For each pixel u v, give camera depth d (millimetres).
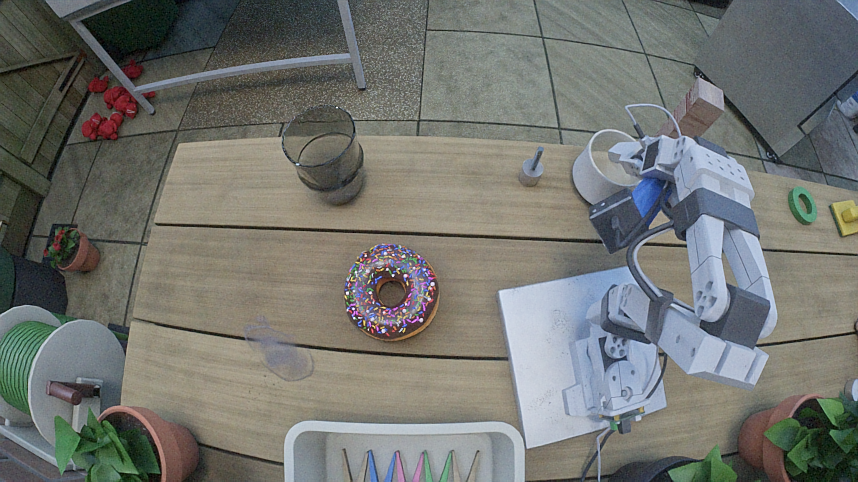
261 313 438
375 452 377
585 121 1585
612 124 1578
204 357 420
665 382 387
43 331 486
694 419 368
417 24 1833
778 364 377
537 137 1559
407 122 1605
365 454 376
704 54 1542
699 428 363
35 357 401
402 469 363
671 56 1746
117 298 1384
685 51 1766
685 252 441
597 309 352
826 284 408
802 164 1492
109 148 1681
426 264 410
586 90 1649
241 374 413
